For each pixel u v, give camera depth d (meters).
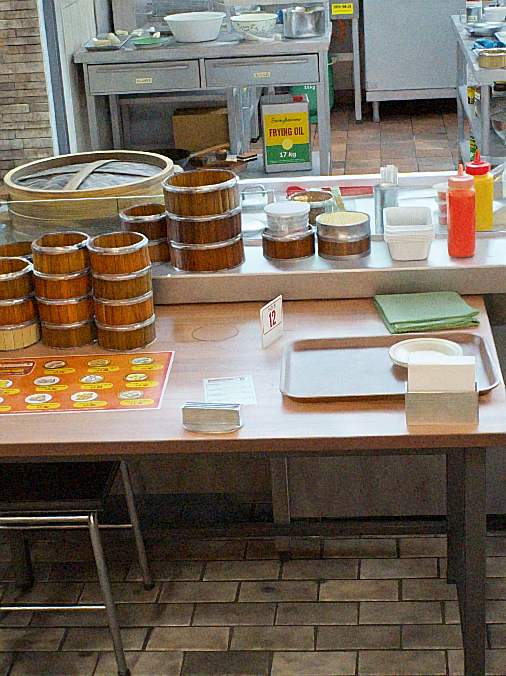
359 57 9.131
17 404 2.668
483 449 2.477
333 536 3.643
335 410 2.547
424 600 3.318
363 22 9.121
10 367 2.861
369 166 7.569
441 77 8.469
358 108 8.616
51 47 5.098
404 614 3.261
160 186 3.453
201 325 3.036
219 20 6.335
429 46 8.406
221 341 2.932
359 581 3.418
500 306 3.290
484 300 3.287
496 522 3.660
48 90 5.104
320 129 6.324
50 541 3.718
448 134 8.222
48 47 5.099
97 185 3.439
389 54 8.444
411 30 8.380
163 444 2.472
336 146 8.101
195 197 3.068
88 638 3.247
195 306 3.161
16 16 4.987
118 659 3.051
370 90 8.536
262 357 2.827
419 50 8.420
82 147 6.477
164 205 3.278
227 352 2.867
